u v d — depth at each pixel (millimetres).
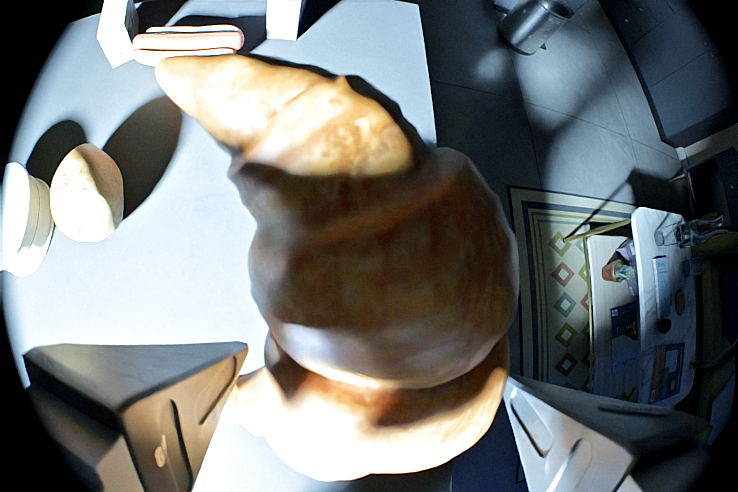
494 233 54
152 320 236
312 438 66
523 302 1250
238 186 54
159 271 245
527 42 1436
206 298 253
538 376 1216
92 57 244
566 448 54
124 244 238
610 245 1259
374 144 51
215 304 255
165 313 240
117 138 247
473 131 1332
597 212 1460
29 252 181
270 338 75
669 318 946
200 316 249
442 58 1370
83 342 209
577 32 1798
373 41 340
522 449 70
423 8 1415
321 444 65
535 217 1335
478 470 1089
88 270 222
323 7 333
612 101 1723
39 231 191
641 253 936
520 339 1220
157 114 263
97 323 218
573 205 1415
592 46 1817
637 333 1228
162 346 64
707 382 1084
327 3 336
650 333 897
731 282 1051
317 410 62
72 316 209
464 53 1415
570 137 1507
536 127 1445
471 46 1439
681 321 975
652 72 1752
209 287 255
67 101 230
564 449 54
